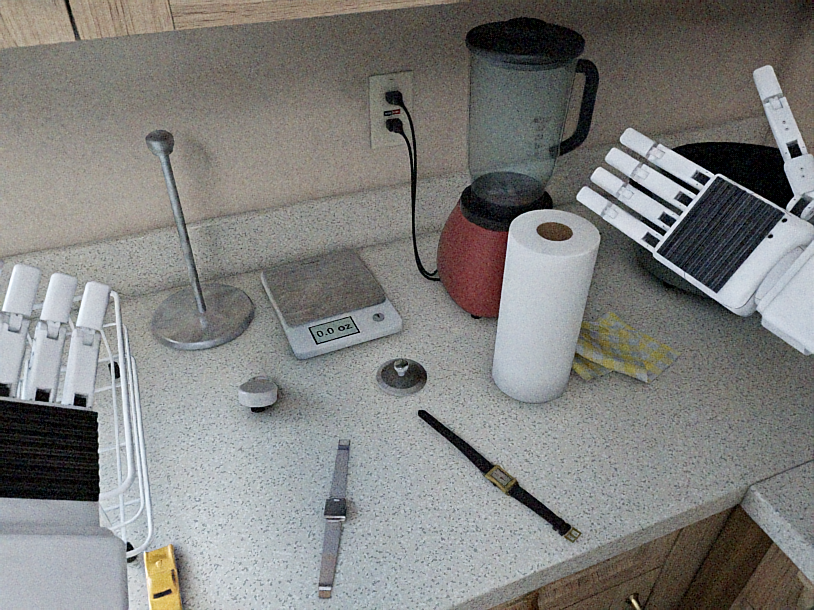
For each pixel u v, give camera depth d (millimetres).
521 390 805
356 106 963
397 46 933
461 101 1026
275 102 913
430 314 954
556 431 779
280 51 875
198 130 895
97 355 391
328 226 1044
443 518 685
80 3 477
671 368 866
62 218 894
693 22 1108
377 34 912
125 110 844
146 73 828
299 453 752
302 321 907
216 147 919
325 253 1073
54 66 784
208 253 990
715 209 485
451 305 971
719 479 725
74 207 892
